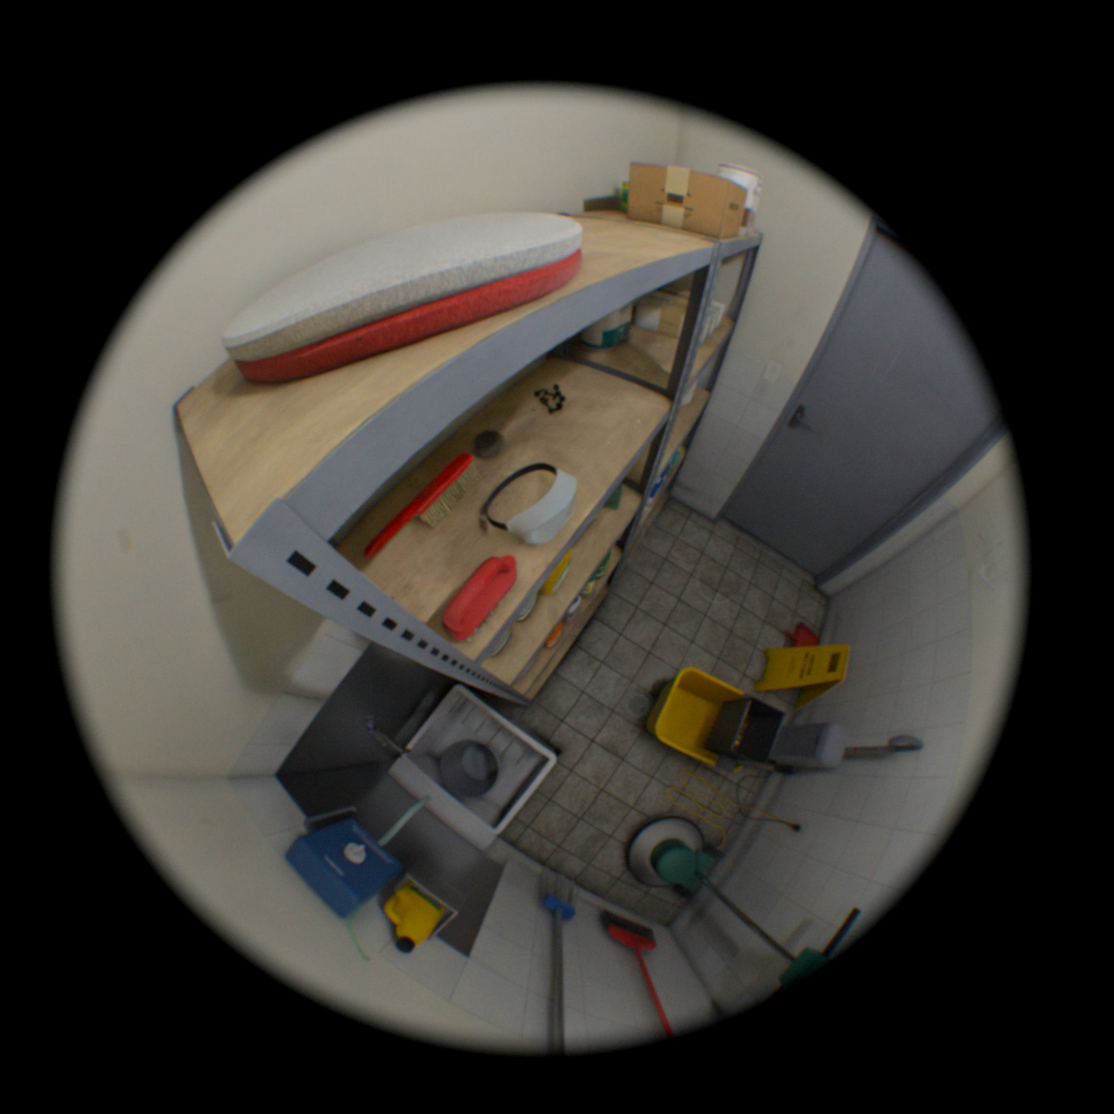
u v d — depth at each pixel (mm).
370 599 219
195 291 165
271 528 126
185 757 403
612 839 1384
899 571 1187
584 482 652
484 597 517
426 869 651
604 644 1866
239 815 467
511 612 543
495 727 1663
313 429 147
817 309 788
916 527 1063
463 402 197
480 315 181
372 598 221
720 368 1275
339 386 165
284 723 693
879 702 952
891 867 390
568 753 1612
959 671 564
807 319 852
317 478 139
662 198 393
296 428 150
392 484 678
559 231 173
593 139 369
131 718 271
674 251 308
